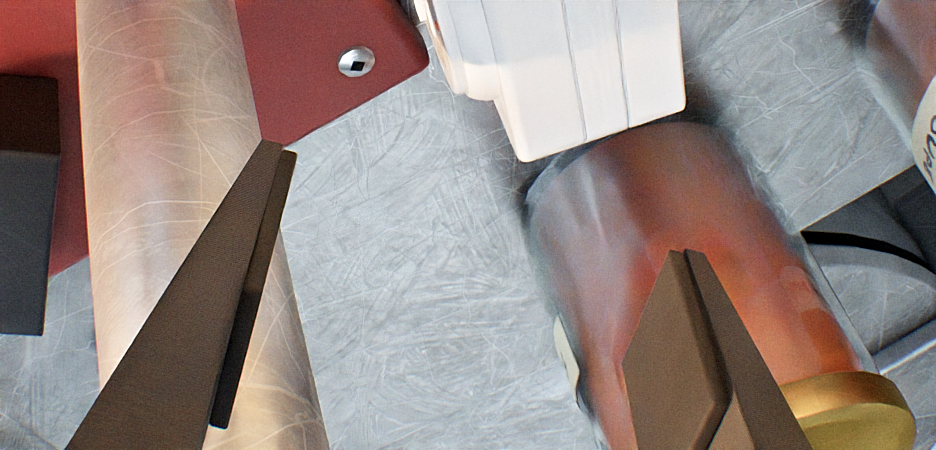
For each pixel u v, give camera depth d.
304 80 0.336
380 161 0.381
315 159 0.374
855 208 0.639
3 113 0.298
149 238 0.200
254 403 0.177
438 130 0.379
